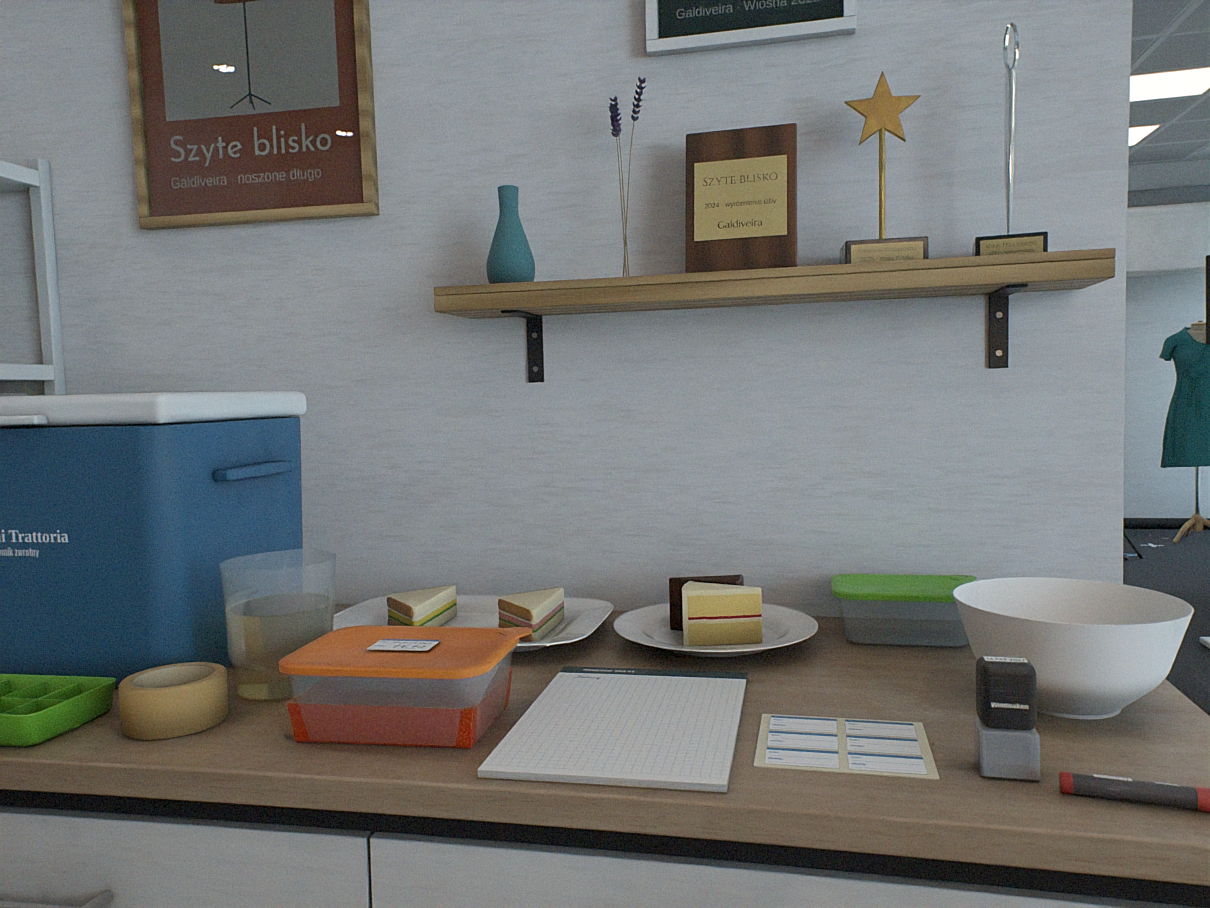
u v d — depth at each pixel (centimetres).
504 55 137.2
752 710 94.5
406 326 143.5
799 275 116.6
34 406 106.4
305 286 146.7
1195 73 527.0
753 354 132.3
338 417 147.1
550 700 96.8
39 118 154.9
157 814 88.5
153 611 105.6
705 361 133.8
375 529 147.0
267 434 122.1
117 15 150.5
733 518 134.5
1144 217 720.3
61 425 106.9
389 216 142.8
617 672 105.6
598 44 134.1
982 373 125.8
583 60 134.7
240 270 149.0
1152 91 556.4
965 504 127.4
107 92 151.9
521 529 141.7
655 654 115.2
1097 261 109.2
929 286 113.3
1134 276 723.6
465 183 139.8
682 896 77.2
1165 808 71.8
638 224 134.6
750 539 134.2
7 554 108.9
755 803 73.6
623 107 133.9
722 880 76.4
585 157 135.6
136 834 88.5
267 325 148.6
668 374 135.1
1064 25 120.9
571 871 79.2
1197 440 672.8
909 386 128.0
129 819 88.8
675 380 134.9
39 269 154.0
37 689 101.5
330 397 147.1
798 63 128.3
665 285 120.3
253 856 85.9
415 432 144.4
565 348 138.2
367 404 145.8
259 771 82.9
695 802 74.3
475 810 78.4
